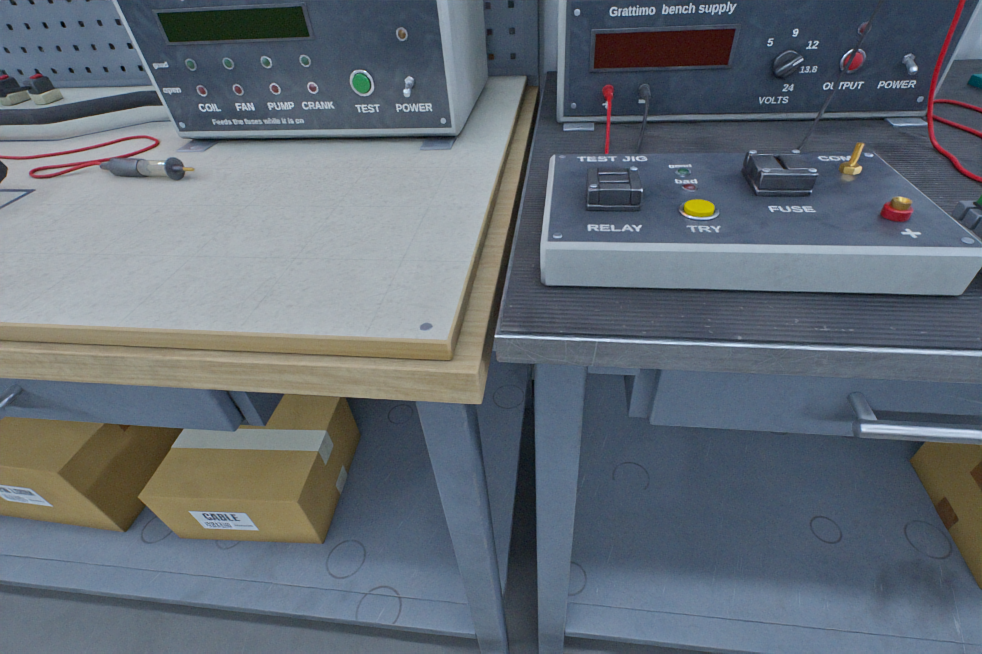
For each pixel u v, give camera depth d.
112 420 0.506
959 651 0.767
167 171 0.567
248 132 0.649
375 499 1.020
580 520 0.962
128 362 0.381
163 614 1.058
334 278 0.405
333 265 0.421
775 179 0.380
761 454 1.053
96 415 0.503
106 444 0.939
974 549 0.847
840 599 0.831
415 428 1.155
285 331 0.356
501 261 0.450
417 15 0.537
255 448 0.940
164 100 0.633
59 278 0.428
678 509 0.968
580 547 0.921
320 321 0.363
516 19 0.809
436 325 0.352
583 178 0.433
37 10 0.886
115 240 0.476
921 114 0.601
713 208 0.369
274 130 0.643
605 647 0.967
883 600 0.826
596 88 0.620
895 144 0.552
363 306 0.374
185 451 0.943
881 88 0.584
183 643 1.013
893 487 0.980
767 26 0.556
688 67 0.591
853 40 0.556
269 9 0.548
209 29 0.569
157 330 0.367
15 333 0.388
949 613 0.807
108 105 0.724
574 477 0.512
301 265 0.423
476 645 0.982
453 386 0.355
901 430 0.358
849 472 1.010
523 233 0.445
